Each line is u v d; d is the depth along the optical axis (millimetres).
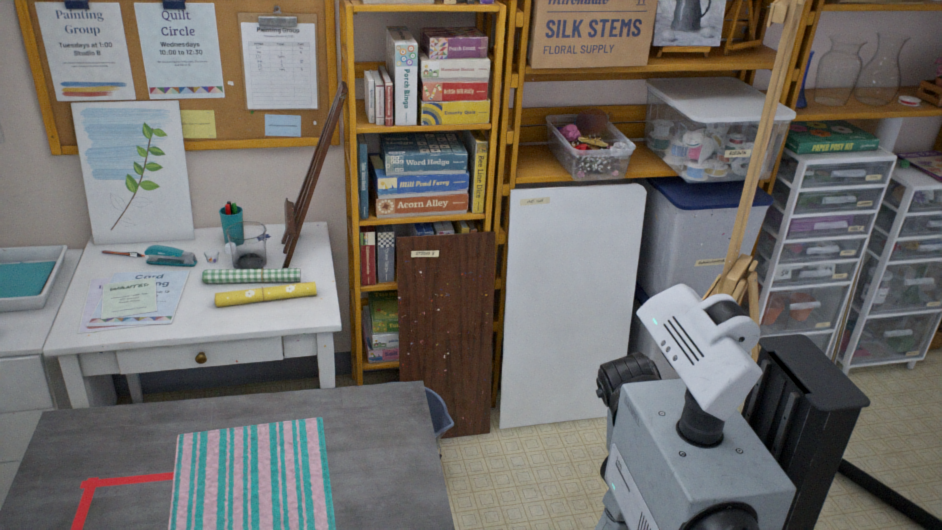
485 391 2664
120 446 1598
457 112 2242
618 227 2526
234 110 2377
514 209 2418
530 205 2425
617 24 2192
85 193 2423
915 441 2801
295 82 2369
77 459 1562
